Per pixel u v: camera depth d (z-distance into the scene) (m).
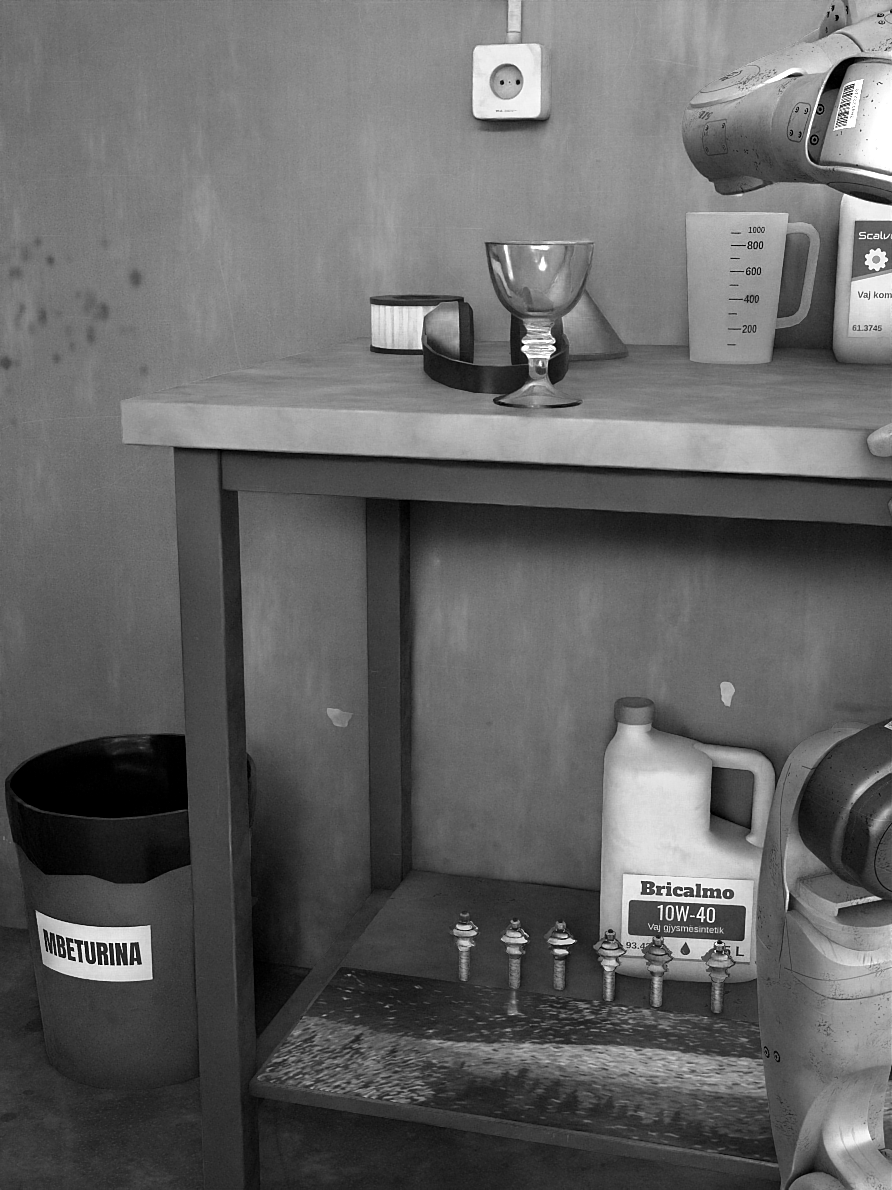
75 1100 1.950
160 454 2.156
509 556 2.054
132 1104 1.942
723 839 1.824
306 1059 1.682
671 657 2.027
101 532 2.208
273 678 2.188
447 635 2.103
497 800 2.139
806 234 1.863
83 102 2.069
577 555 2.029
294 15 1.967
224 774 1.541
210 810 1.555
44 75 2.075
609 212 1.919
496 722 2.113
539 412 1.357
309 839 2.231
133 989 1.930
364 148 1.982
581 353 1.757
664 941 1.835
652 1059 1.682
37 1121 1.906
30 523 2.235
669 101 1.870
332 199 2.008
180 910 1.918
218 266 2.071
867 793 1.036
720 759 1.819
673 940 1.833
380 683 2.063
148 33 2.023
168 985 1.940
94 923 1.904
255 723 2.212
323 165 2.001
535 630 2.068
